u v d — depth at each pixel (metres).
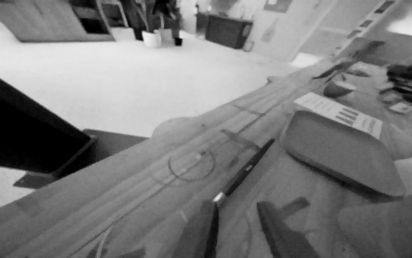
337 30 3.035
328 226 0.139
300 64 3.841
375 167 0.209
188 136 0.209
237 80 2.162
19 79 1.335
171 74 1.970
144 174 0.154
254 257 0.113
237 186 0.151
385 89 0.516
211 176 0.164
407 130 0.328
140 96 1.408
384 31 4.254
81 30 2.399
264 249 0.118
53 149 0.495
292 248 0.052
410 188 0.178
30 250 0.099
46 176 0.516
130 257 0.103
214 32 4.185
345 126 0.266
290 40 3.426
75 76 1.534
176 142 0.197
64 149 0.538
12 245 0.100
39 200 0.122
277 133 0.247
